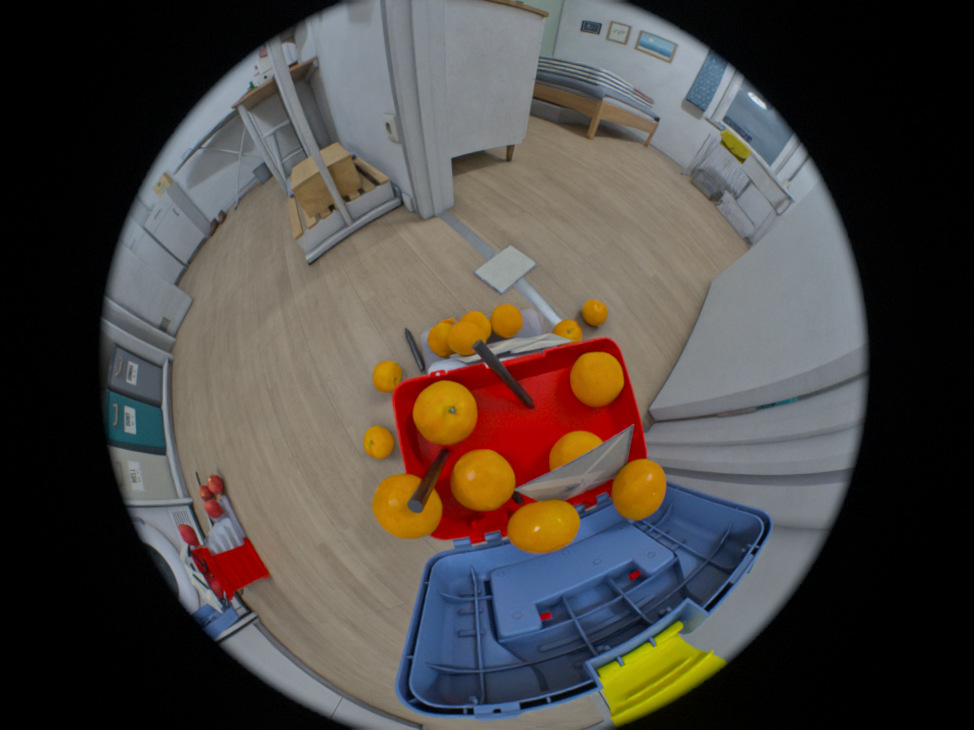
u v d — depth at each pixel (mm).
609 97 589
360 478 390
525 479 233
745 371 198
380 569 328
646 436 411
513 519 158
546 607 106
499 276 525
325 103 385
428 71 159
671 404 369
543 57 479
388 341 473
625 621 60
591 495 200
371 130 379
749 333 228
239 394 409
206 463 314
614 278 552
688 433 288
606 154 880
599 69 379
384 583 315
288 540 312
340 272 523
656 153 1202
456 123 431
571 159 779
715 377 279
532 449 243
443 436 197
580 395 232
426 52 108
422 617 84
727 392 221
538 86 758
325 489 374
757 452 119
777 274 163
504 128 522
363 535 352
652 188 801
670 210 746
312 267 530
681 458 270
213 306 490
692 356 422
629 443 149
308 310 489
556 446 217
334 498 370
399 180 514
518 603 109
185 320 465
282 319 480
